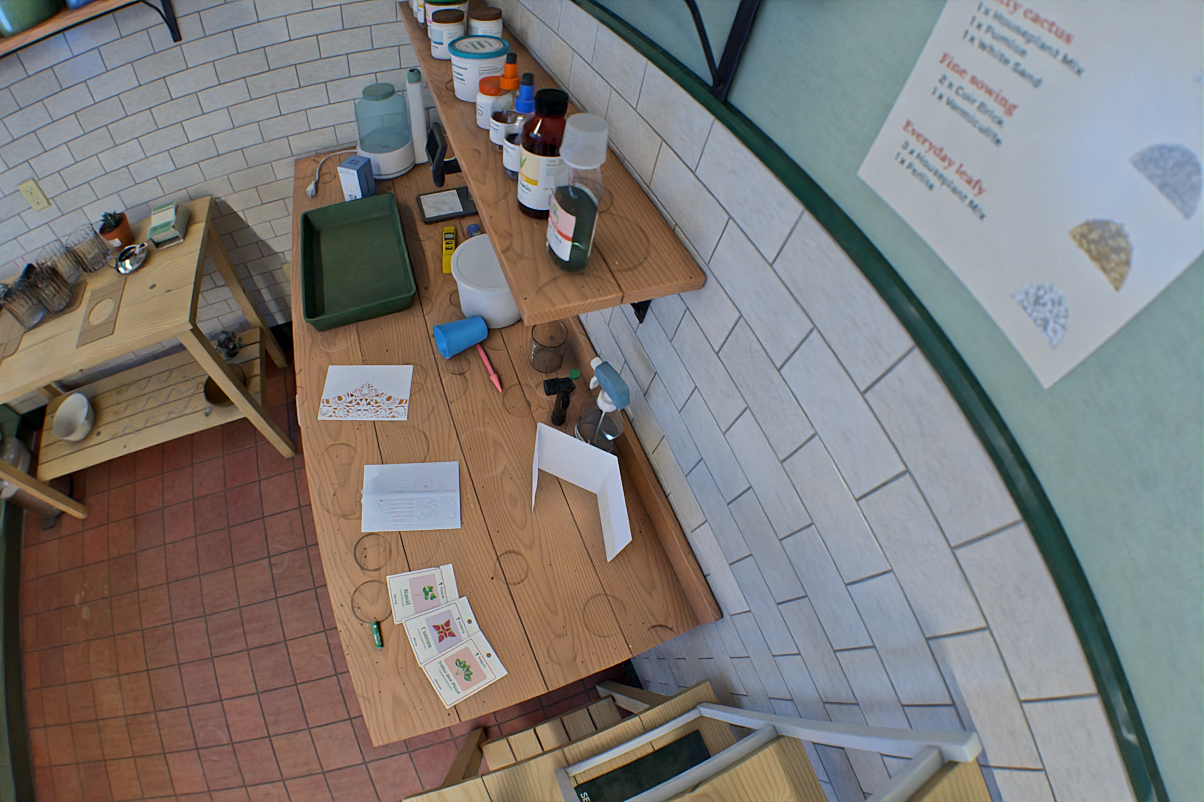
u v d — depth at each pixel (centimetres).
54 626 108.6
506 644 70.9
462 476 84.5
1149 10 9.4
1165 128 11.2
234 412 142.3
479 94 60.2
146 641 119.5
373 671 64.9
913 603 35.4
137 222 107.3
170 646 121.5
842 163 32.4
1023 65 16.9
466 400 92.4
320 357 92.1
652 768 64.5
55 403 126.6
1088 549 20.0
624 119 59.7
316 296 99.5
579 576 78.5
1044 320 21.2
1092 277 17.6
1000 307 24.0
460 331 93.2
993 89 19.3
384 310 97.8
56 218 91.1
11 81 55.4
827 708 49.7
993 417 25.6
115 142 87.6
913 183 27.3
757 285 46.4
